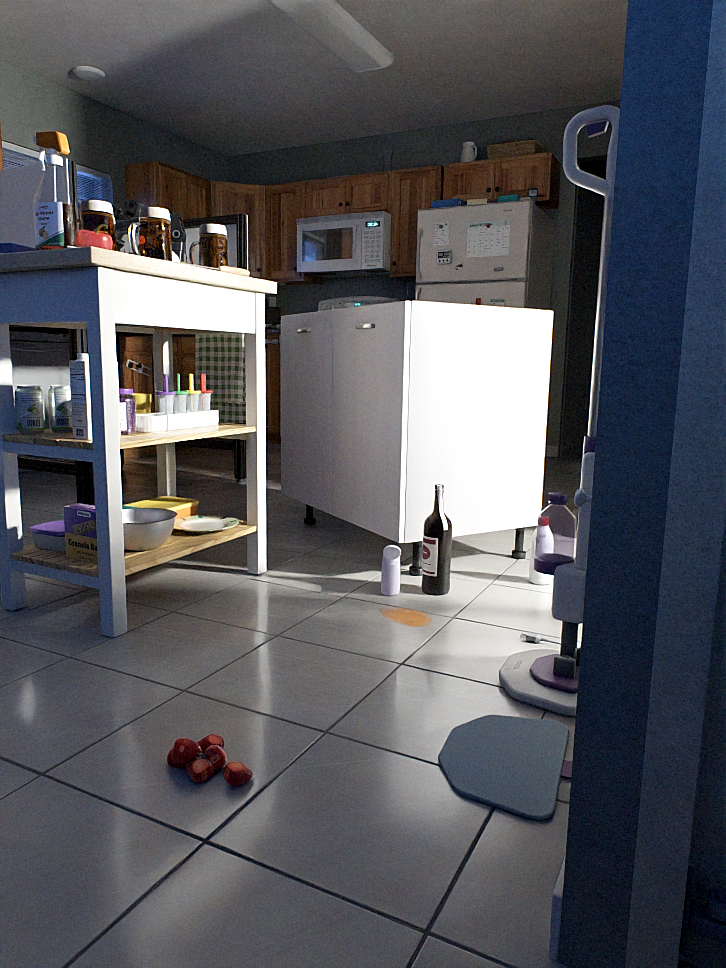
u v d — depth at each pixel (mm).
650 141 634
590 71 4250
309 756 1193
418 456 2108
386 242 5203
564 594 1409
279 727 1287
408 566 2324
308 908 862
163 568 2252
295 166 5873
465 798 1087
